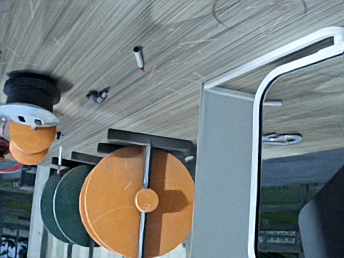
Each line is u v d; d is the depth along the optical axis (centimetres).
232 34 34.1
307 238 9.0
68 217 86.9
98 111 58.6
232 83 44.9
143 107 55.4
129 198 67.2
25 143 55.7
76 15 32.5
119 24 33.7
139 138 68.6
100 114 60.0
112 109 57.2
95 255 137.2
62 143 82.2
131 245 65.3
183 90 48.1
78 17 32.8
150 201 65.4
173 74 43.6
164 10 31.2
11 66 43.8
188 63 40.6
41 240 206.2
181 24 33.2
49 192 94.6
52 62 42.3
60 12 32.1
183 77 44.2
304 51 35.9
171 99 51.5
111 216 65.4
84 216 72.9
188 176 71.6
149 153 68.5
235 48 36.6
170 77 44.5
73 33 35.7
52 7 31.3
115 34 35.5
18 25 34.4
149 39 36.1
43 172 199.9
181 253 90.4
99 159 92.9
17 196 950.9
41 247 205.4
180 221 69.1
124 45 37.6
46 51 39.6
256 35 33.9
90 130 69.8
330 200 8.6
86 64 42.4
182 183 70.9
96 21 33.4
